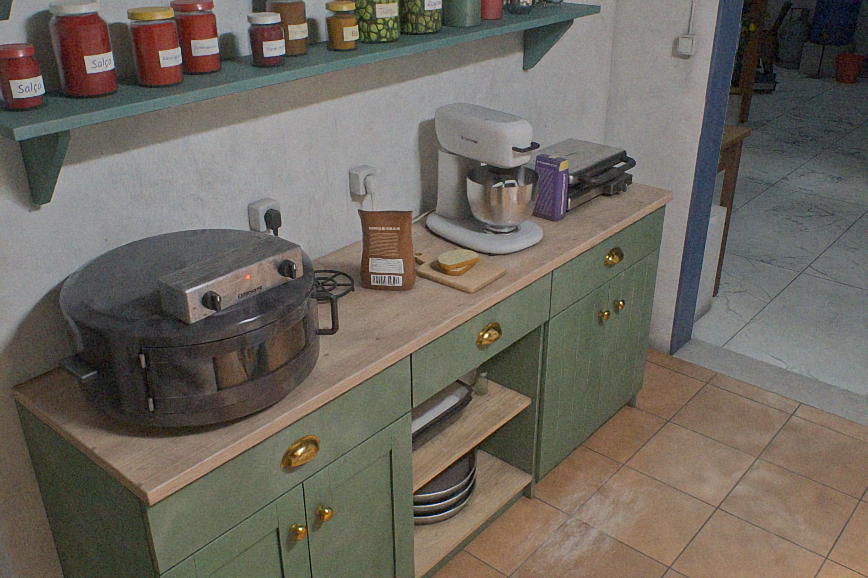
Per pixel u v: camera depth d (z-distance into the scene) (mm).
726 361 3361
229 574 1625
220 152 1892
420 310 1948
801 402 3099
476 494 2501
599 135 3232
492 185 2353
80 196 1665
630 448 2857
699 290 3587
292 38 1820
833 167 5619
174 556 1488
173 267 1605
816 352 3428
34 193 1572
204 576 1562
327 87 2082
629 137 3194
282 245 1552
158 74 1562
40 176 1527
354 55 1855
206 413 1480
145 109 1485
